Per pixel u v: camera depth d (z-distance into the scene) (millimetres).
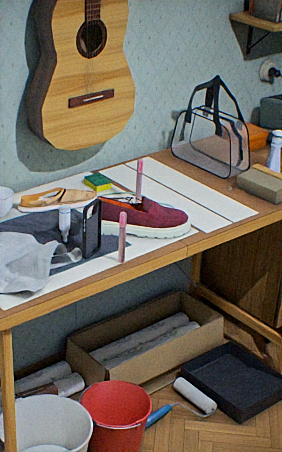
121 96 2518
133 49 2627
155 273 3208
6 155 2498
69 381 2915
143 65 2684
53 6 2233
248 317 3061
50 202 2419
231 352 3176
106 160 2770
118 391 2728
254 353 3202
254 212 2465
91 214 2326
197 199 2531
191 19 2727
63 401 2557
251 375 3046
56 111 2385
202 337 3083
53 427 2608
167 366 3011
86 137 2502
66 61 2329
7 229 2333
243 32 2912
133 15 2565
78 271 2149
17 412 2541
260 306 3148
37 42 2386
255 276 3116
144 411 2680
